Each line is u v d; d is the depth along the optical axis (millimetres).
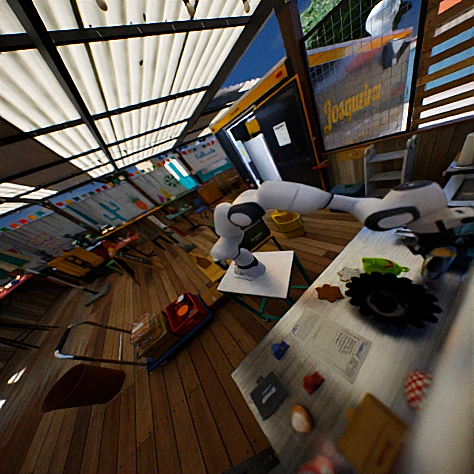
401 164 1775
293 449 362
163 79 1980
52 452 1213
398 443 282
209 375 1230
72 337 2379
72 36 1078
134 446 1054
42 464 1173
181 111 3128
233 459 849
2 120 1480
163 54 1649
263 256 1045
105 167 4203
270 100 1985
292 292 1551
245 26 1686
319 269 1652
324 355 477
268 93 2048
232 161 3715
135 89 1953
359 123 2858
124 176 4506
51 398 1228
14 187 2892
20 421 1543
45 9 927
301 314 607
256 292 819
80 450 1153
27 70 1183
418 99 1364
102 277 4089
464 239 437
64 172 3304
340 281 656
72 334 2446
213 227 1579
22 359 2414
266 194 433
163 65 1779
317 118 1951
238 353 1281
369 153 1689
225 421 983
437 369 129
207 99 2765
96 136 2192
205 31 1622
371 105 2913
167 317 1611
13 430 1493
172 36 1476
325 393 414
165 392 1252
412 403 330
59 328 2760
